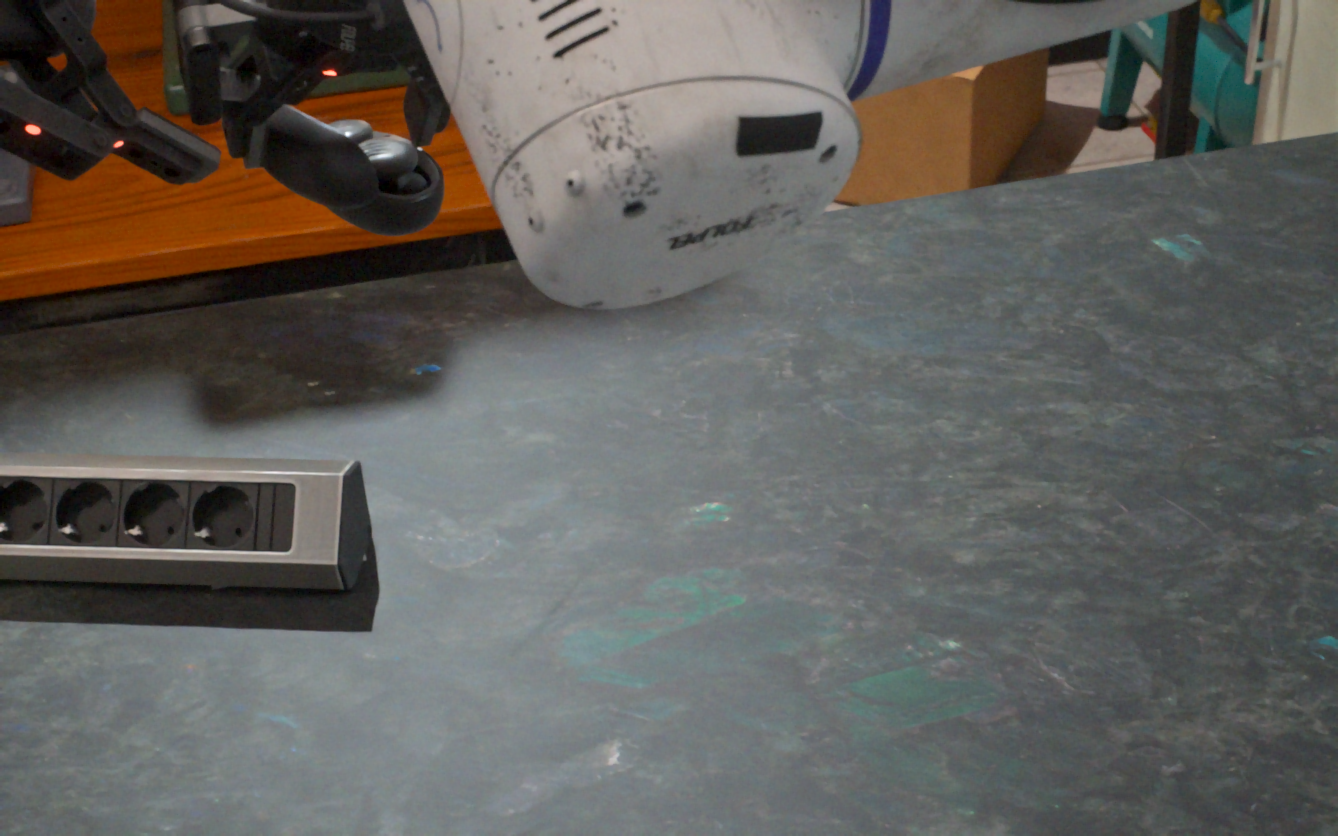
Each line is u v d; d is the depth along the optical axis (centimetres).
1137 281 129.8
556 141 52.5
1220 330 124.7
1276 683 99.2
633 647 103.7
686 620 105.2
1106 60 337.3
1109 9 60.6
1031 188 140.2
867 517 111.4
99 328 131.3
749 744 97.6
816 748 97.2
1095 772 95.0
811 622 104.6
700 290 131.5
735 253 58.2
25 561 108.6
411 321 130.1
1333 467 113.0
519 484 115.4
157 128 78.6
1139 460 114.4
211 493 108.3
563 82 52.4
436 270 145.2
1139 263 131.5
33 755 99.4
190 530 107.7
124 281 140.1
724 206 54.5
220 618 107.2
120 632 106.6
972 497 112.4
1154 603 104.5
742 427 118.9
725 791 95.2
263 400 123.6
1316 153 142.2
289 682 102.8
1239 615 103.4
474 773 96.9
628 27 52.1
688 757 97.1
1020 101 306.6
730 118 51.6
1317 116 242.0
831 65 55.6
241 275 142.3
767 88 52.2
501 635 104.9
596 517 112.6
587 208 52.3
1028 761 95.8
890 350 124.7
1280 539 108.1
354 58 78.8
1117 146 312.9
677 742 98.0
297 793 96.4
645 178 51.7
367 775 97.2
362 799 95.9
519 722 99.6
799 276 132.3
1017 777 95.0
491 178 55.1
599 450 117.7
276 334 129.7
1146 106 323.2
